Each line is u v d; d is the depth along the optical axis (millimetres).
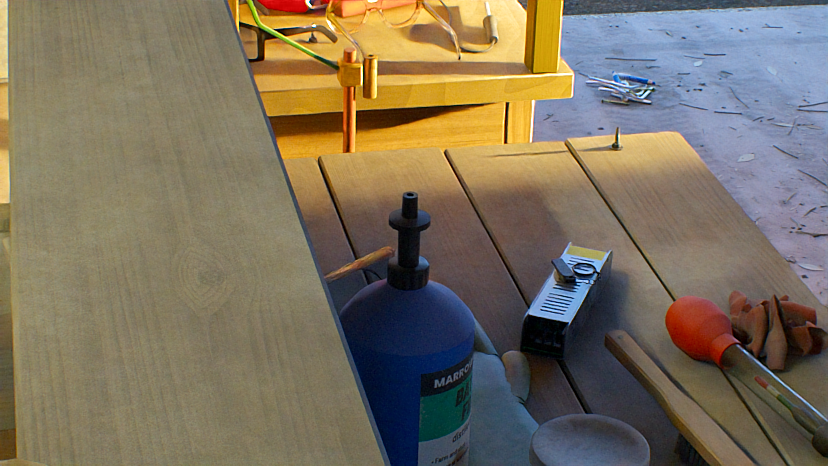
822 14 5137
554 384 1666
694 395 1655
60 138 1115
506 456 1539
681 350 1710
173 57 1244
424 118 2293
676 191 2051
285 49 2311
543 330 1715
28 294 934
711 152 4221
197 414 836
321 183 2044
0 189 3931
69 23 1301
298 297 940
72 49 1254
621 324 1772
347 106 2182
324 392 857
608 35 4911
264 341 898
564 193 2039
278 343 897
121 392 851
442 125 2303
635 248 1921
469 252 1900
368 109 2224
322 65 2264
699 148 4240
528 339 1728
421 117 2291
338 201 2003
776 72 4701
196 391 854
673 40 4894
